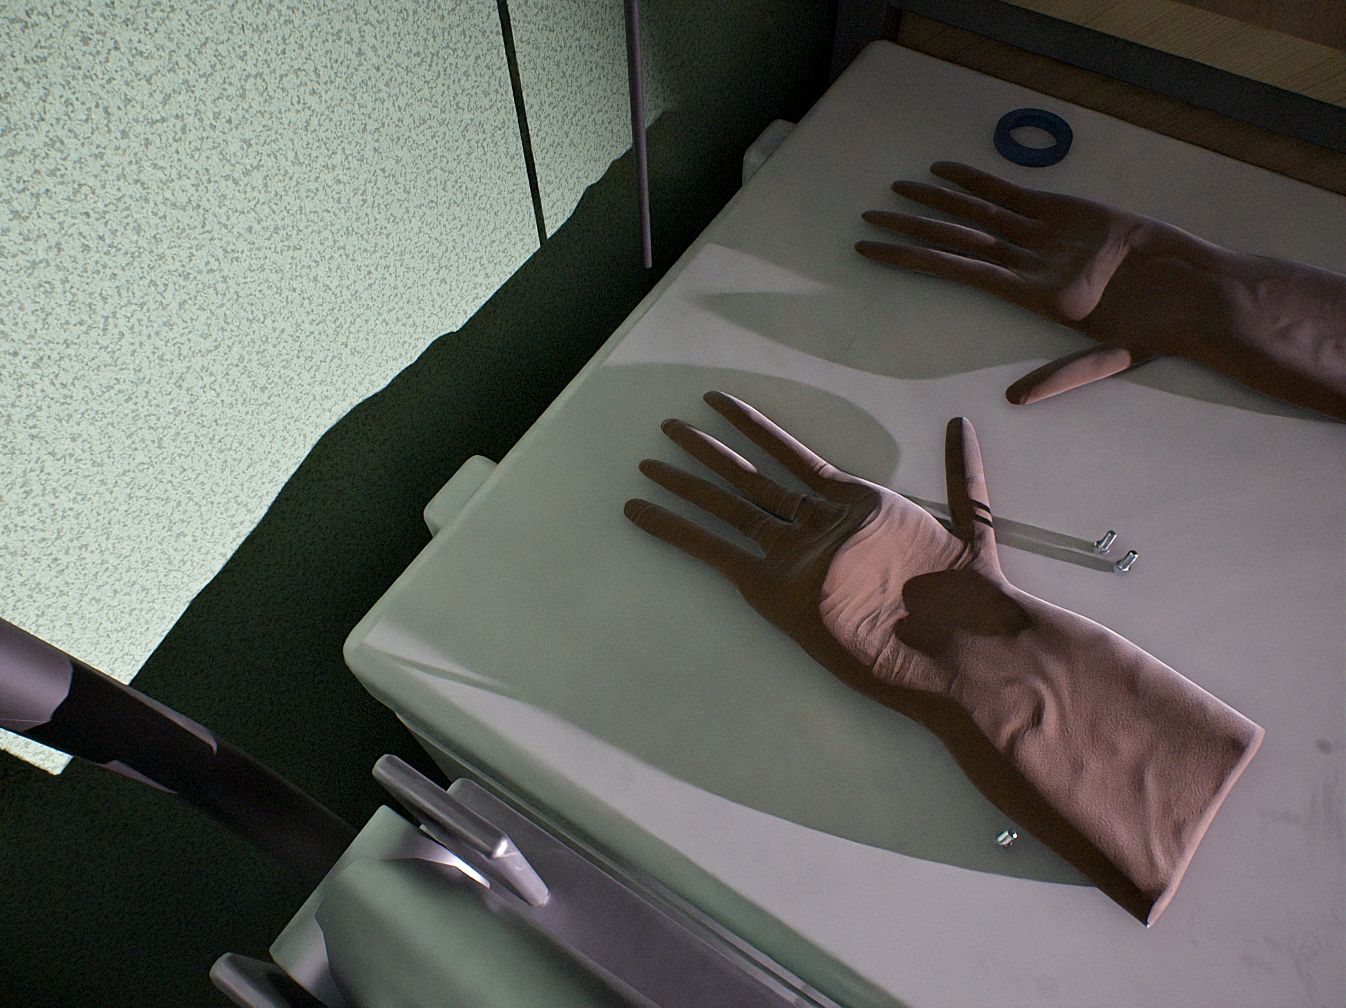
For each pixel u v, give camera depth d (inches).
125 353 14.37
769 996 7.36
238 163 14.53
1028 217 22.58
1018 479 18.79
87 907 19.64
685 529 17.67
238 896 24.68
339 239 17.05
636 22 17.08
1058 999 14.07
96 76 12.14
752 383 20.19
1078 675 15.95
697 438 18.82
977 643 16.28
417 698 16.85
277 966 6.37
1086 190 23.01
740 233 22.53
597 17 20.53
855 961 14.40
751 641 17.14
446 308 20.70
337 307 17.80
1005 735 15.39
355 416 19.74
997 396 19.86
